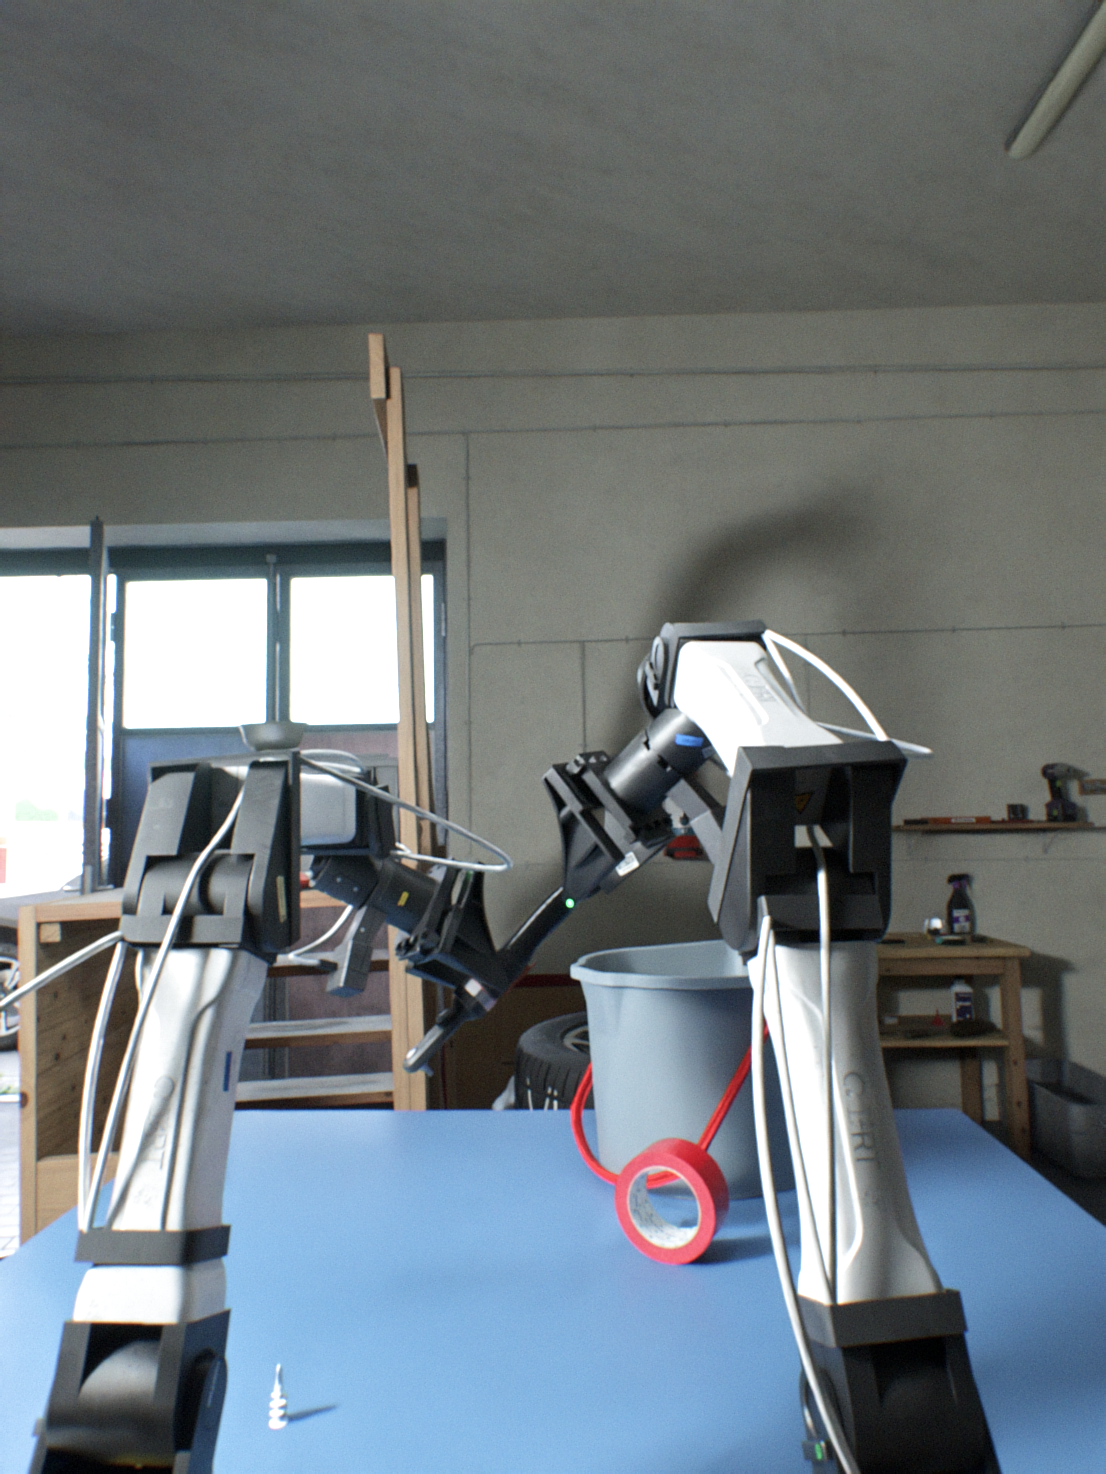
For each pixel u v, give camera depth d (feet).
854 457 15.131
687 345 15.364
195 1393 1.654
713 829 2.687
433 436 15.343
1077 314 15.239
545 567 15.107
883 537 15.006
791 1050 1.855
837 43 10.057
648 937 14.562
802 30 9.884
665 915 14.584
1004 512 14.990
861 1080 1.778
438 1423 2.419
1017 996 12.646
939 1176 4.021
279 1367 2.445
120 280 14.170
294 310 15.074
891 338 15.285
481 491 15.243
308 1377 2.631
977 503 15.014
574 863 2.844
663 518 15.126
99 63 10.155
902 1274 1.648
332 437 15.339
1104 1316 2.879
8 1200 11.742
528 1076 6.019
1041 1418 2.398
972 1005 13.624
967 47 10.139
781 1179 3.878
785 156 11.759
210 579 16.448
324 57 10.126
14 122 10.979
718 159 11.793
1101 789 14.413
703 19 9.727
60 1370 1.644
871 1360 1.578
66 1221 3.710
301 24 9.705
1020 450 15.070
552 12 9.613
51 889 20.070
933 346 15.255
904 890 14.523
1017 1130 12.497
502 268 14.029
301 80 10.433
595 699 14.903
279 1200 3.883
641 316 15.427
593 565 15.089
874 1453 1.535
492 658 15.002
